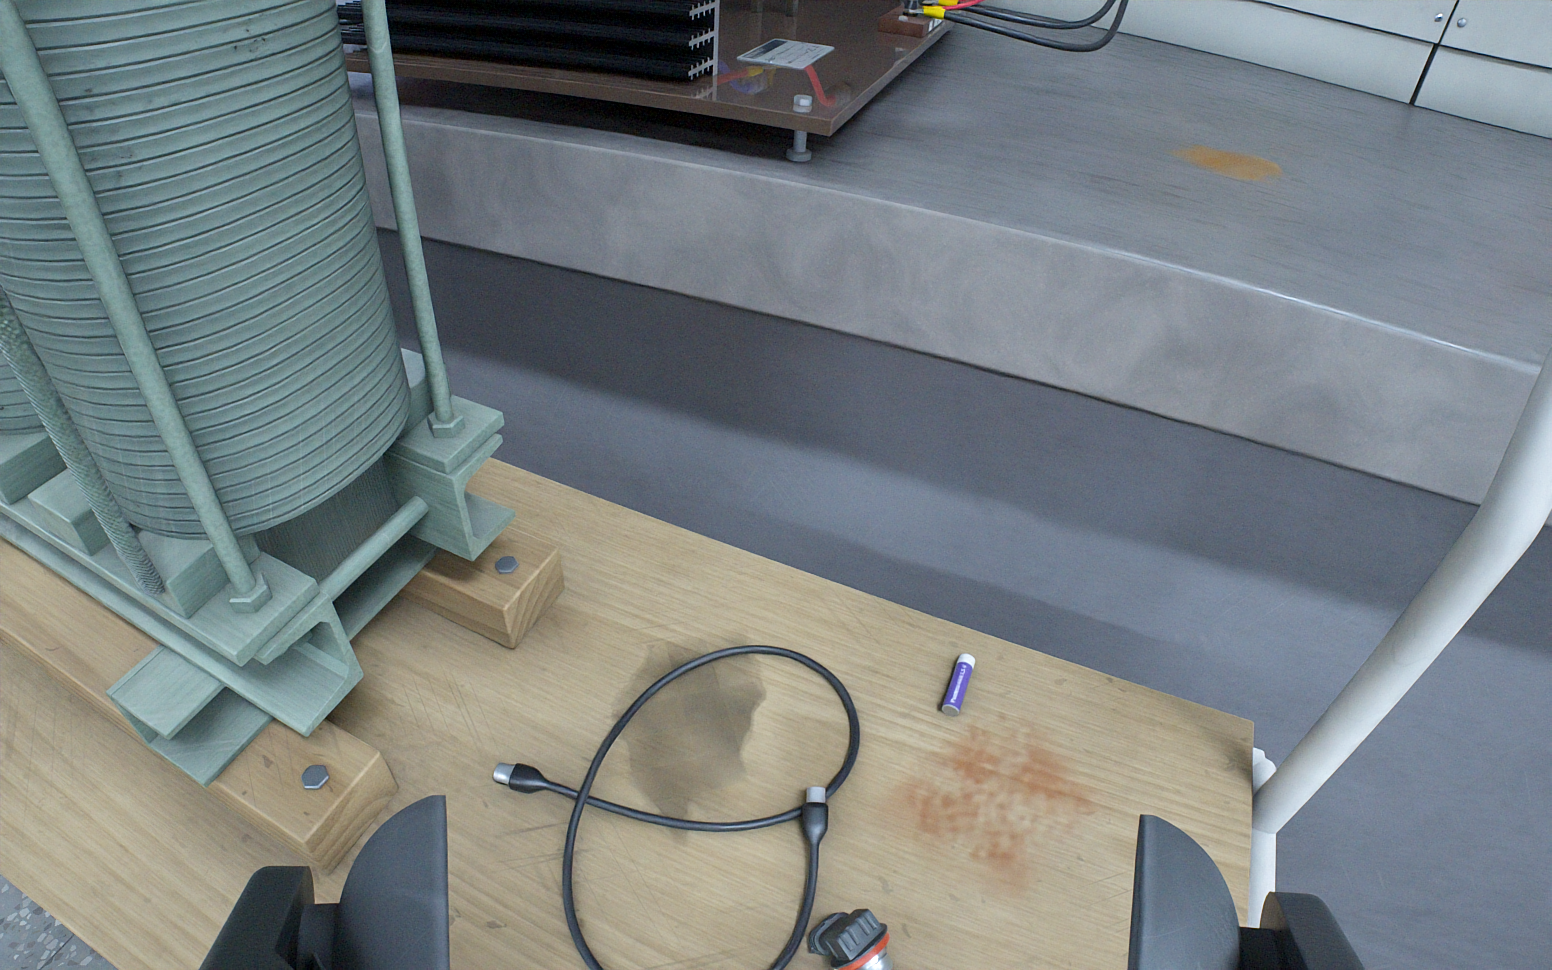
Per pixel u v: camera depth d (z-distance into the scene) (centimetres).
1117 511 62.9
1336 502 55.5
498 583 50.5
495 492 62.7
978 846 43.1
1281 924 8.3
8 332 22.2
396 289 76.5
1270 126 72.3
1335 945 7.4
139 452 29.4
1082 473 62.2
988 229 46.9
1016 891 41.1
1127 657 71.1
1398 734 65.1
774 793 45.2
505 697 48.7
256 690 36.7
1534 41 84.2
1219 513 59.7
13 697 44.6
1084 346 48.9
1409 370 42.0
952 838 43.5
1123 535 64.0
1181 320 45.7
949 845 43.2
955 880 41.6
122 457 29.7
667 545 59.6
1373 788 69.7
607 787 44.7
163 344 27.0
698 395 71.0
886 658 53.0
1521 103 88.5
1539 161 78.4
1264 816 45.1
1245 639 65.4
